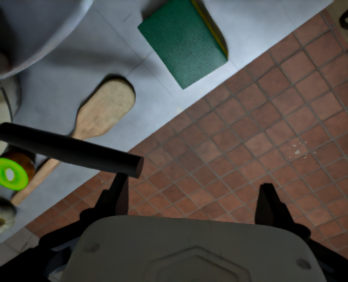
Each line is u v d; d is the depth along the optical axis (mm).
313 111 1266
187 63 311
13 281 129
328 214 1531
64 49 350
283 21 298
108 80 353
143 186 1631
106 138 406
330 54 1139
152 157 1521
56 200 485
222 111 1330
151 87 357
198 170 1518
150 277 107
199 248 123
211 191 1574
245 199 1565
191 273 111
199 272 111
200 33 294
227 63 329
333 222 1552
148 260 114
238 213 1623
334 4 786
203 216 1675
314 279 113
